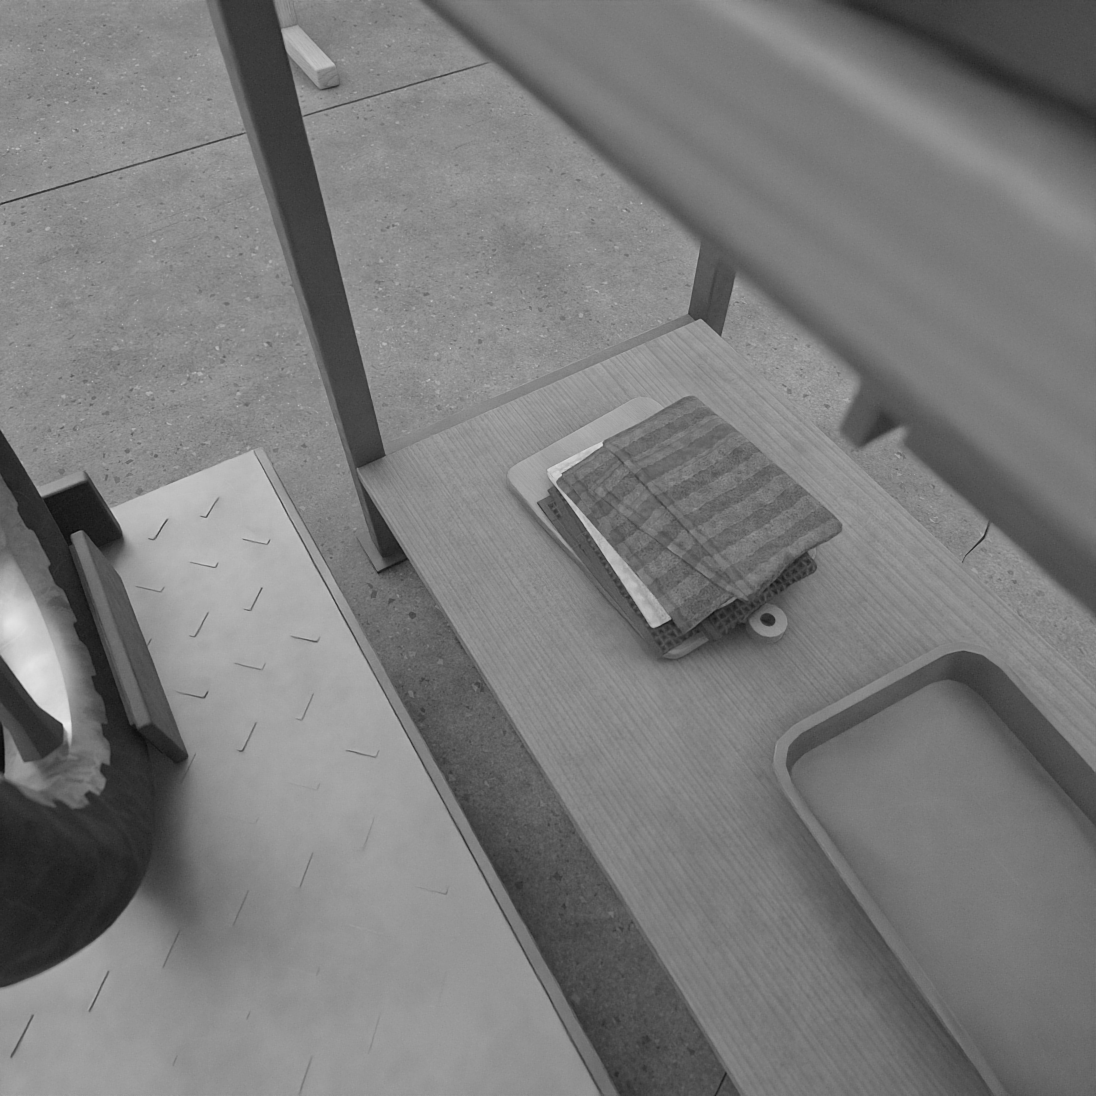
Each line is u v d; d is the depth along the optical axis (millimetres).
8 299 1422
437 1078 631
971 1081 619
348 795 753
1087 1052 627
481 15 199
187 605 866
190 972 671
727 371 1047
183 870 716
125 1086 627
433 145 1703
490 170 1653
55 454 1225
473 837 733
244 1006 657
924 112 112
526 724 778
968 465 174
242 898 701
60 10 2039
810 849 714
